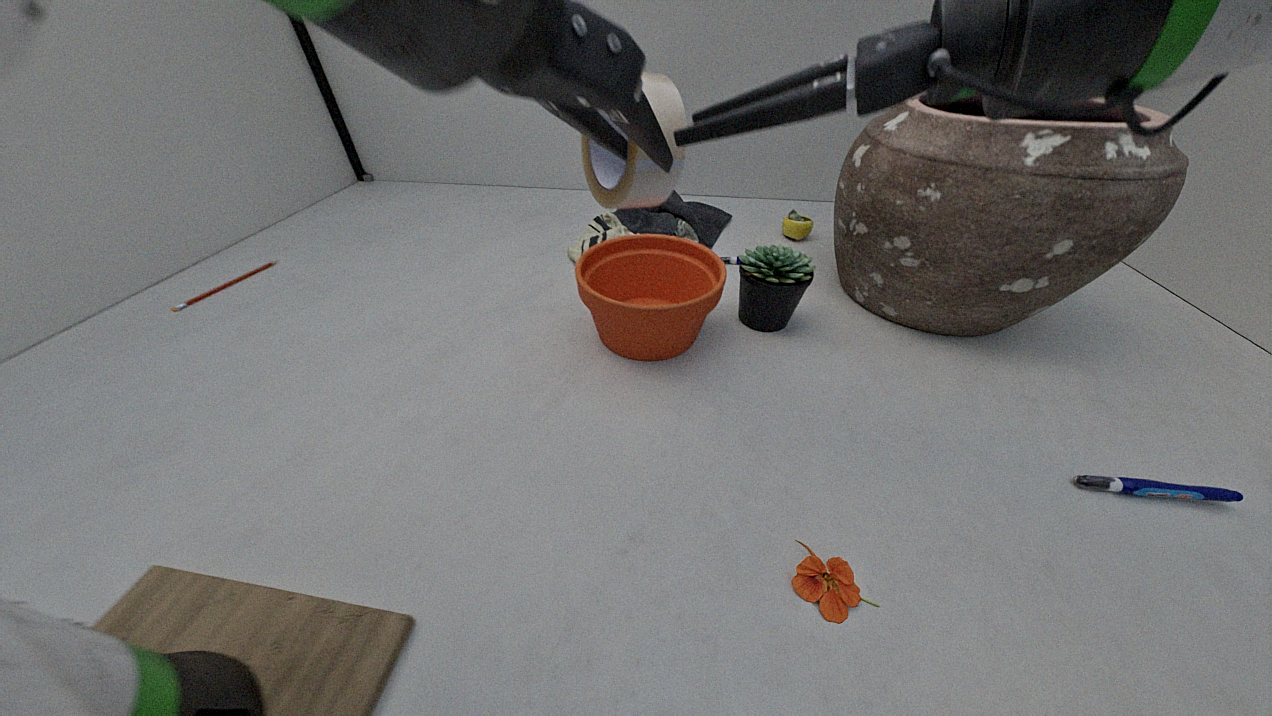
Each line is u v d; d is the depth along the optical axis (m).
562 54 0.194
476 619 0.334
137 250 0.720
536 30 0.180
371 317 0.662
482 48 0.156
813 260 0.795
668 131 0.336
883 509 0.403
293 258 0.821
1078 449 0.455
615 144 0.330
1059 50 0.211
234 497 0.420
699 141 0.320
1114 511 0.400
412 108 1.045
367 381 0.548
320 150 1.054
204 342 0.616
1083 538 0.380
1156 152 0.425
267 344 0.611
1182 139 0.704
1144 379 0.538
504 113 1.017
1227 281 0.627
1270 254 0.585
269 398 0.526
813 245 0.844
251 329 0.640
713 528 0.390
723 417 0.495
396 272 0.774
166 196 0.752
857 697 0.294
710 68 0.889
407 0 0.132
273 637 0.315
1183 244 0.687
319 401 0.521
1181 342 0.595
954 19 0.234
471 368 0.566
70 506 0.414
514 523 0.396
